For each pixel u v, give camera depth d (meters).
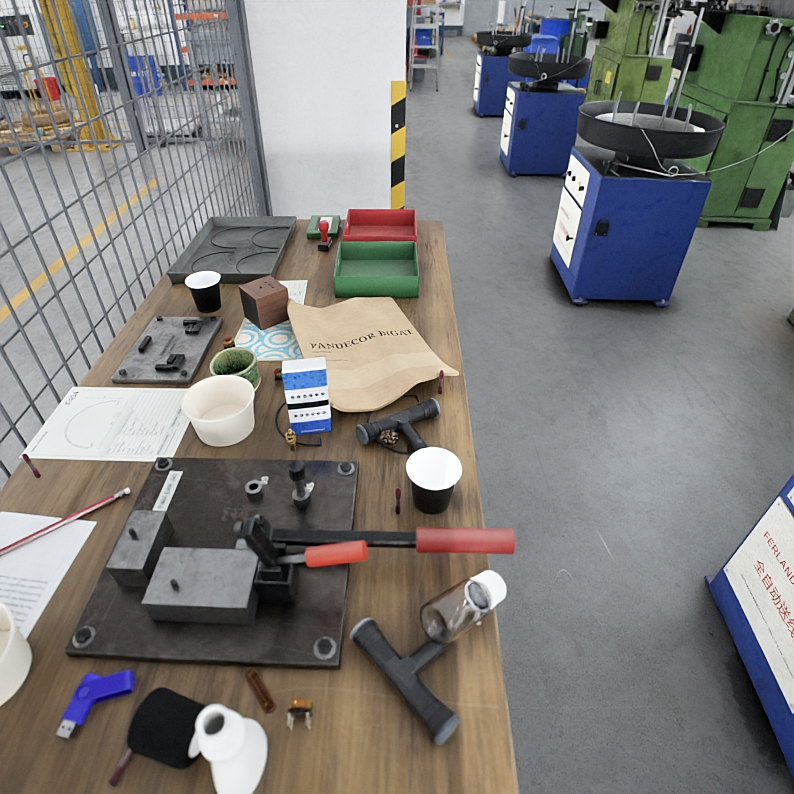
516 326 2.386
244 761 0.359
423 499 0.579
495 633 0.489
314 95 1.808
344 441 0.687
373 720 0.429
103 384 0.778
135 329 0.896
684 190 2.185
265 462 0.641
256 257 1.115
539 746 1.087
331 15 1.650
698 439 1.819
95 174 4.203
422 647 0.461
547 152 4.003
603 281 2.479
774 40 2.660
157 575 0.483
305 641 0.470
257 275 1.011
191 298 0.980
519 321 2.420
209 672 0.458
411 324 0.903
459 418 0.723
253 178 1.853
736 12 2.834
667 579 1.395
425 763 0.405
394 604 0.511
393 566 0.544
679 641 1.261
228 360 0.767
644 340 2.306
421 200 3.669
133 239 3.147
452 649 0.477
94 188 0.878
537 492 1.634
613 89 4.812
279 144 1.918
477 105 5.872
